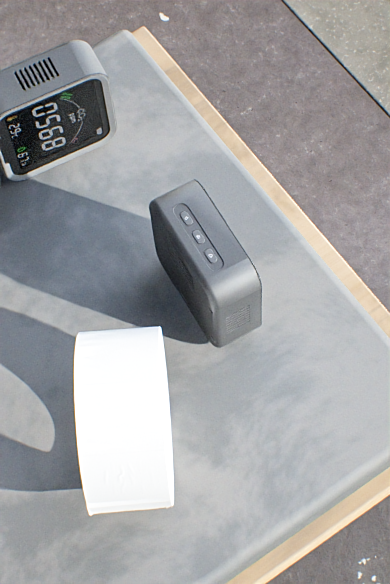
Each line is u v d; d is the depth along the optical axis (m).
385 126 1.781
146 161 0.903
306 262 0.864
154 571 0.779
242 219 0.880
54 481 0.806
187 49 1.850
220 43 1.852
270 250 0.869
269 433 0.814
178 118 0.917
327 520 0.819
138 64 0.939
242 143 0.941
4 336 0.850
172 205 0.788
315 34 1.853
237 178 0.894
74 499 0.800
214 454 0.809
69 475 0.807
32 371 0.838
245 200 0.886
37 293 0.862
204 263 0.770
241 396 0.825
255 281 0.771
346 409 0.818
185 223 0.782
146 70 0.936
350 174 1.751
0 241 0.881
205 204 0.787
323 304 0.850
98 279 0.865
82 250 0.875
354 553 1.529
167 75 0.969
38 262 0.872
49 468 0.810
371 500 0.823
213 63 1.838
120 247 0.875
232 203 0.886
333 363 0.832
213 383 0.830
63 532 0.792
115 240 0.877
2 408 0.828
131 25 1.873
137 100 0.925
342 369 0.830
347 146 1.770
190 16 1.875
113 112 0.880
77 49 0.842
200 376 0.832
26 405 0.829
